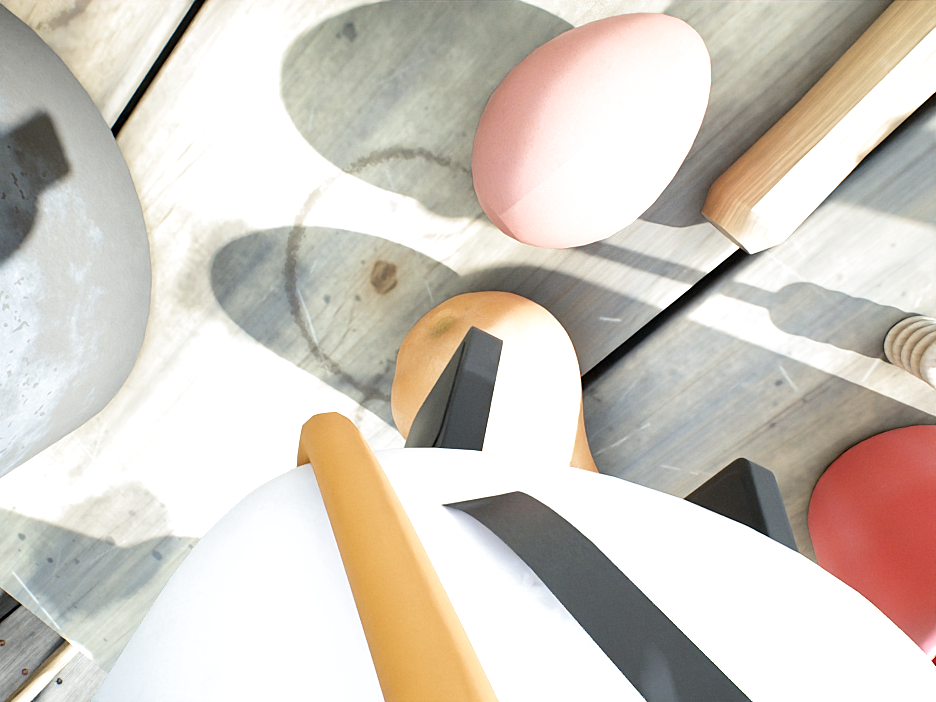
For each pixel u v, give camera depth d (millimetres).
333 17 205
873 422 223
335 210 227
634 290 220
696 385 228
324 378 251
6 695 1058
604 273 220
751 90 193
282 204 229
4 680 1070
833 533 203
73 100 212
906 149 192
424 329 196
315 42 208
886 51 157
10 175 175
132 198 229
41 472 292
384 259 230
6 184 174
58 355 200
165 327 255
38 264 183
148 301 245
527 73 158
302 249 234
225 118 222
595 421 239
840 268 207
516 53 200
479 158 171
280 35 209
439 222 223
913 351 195
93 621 320
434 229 224
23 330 181
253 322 248
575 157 153
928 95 161
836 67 169
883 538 176
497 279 226
